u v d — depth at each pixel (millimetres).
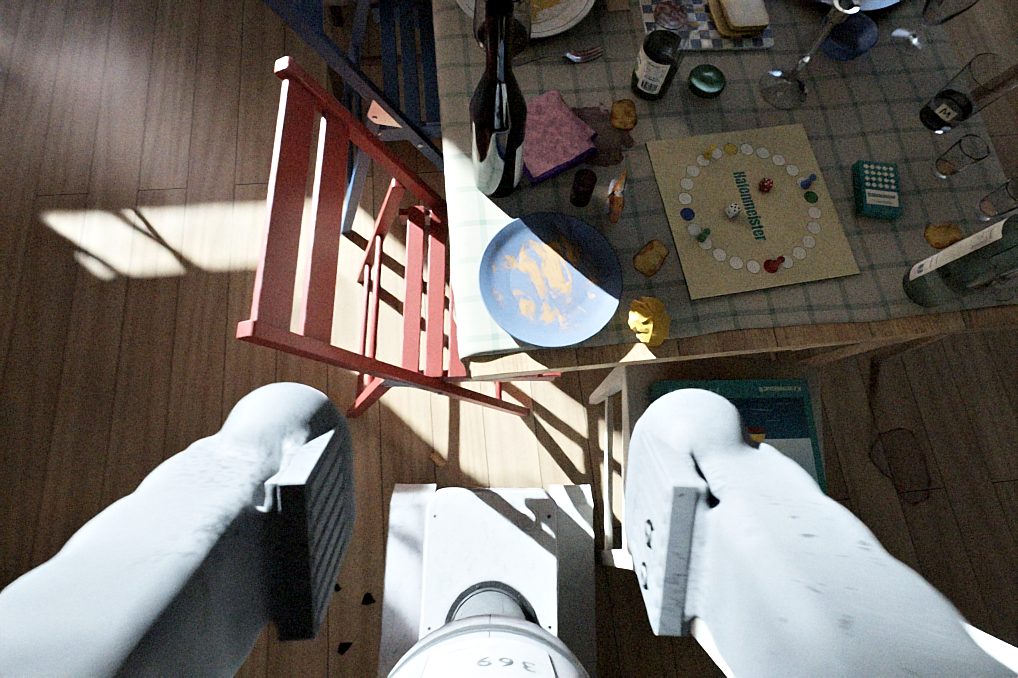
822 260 764
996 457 1461
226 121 1650
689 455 116
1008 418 1496
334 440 123
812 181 803
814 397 1018
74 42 1705
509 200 770
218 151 1618
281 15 838
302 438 117
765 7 881
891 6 922
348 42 1765
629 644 1276
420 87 1727
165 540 85
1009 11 1960
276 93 1691
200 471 107
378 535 1320
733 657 93
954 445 1465
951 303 759
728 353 731
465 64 835
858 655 64
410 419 1409
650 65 767
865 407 1484
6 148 1582
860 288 758
